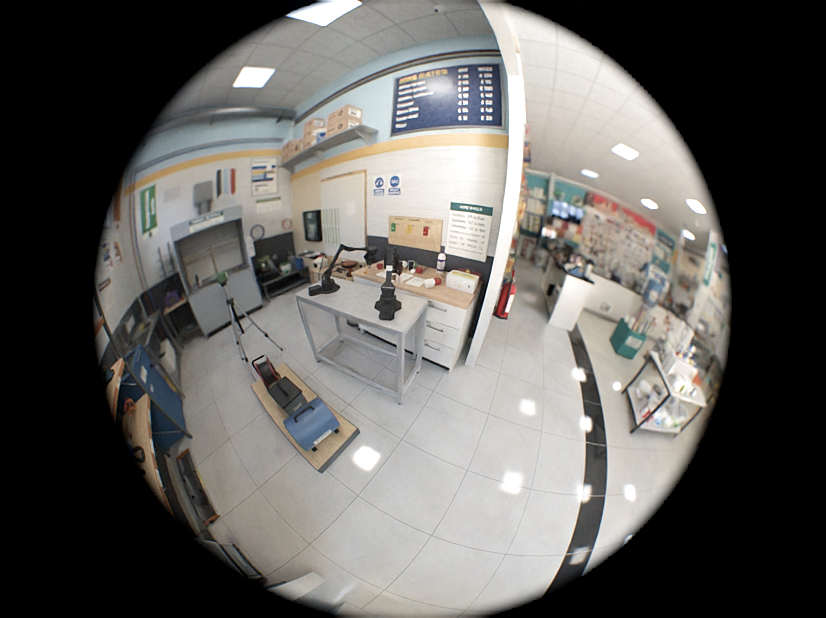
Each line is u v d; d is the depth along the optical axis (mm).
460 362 2109
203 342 1802
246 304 2475
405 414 1512
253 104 1186
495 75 756
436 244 2064
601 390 1500
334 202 2506
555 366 1987
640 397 993
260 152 2033
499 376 1911
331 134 1700
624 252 5054
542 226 6846
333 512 686
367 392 1691
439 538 572
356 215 2407
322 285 1537
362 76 1259
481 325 1763
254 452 898
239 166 1827
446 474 1033
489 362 2108
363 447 1203
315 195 2732
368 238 2553
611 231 5163
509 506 721
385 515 732
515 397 1646
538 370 1954
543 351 2257
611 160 1927
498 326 2781
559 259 3382
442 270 2071
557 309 2732
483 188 1544
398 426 1403
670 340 1136
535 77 858
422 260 2273
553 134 2401
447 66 866
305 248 3533
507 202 1179
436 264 2200
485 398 1664
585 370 1853
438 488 934
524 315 3113
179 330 1613
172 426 474
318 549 375
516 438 1247
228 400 1222
